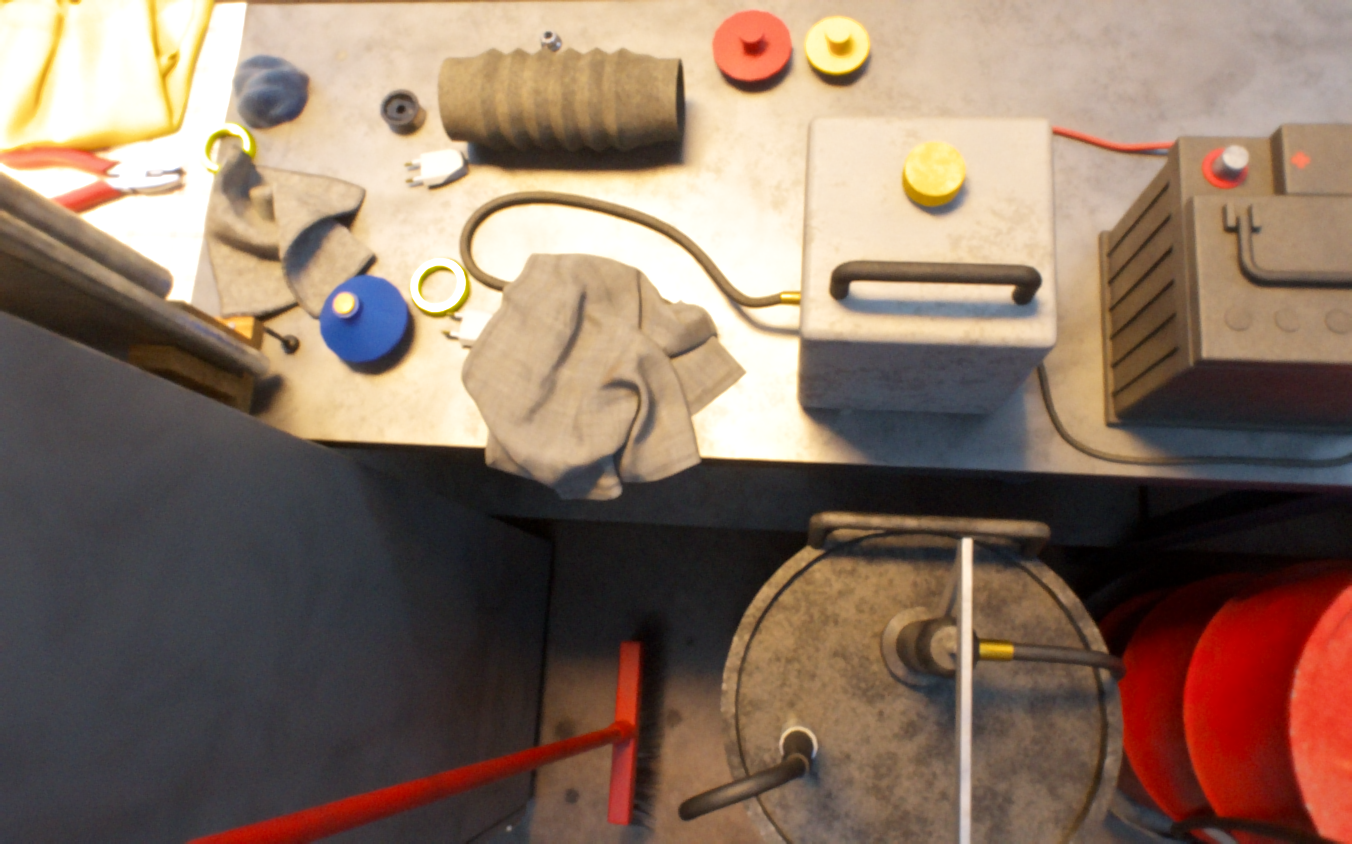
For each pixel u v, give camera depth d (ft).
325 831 2.232
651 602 5.451
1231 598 3.460
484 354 2.731
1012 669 2.837
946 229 2.052
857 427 2.639
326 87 3.048
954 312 2.009
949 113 2.823
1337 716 2.724
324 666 2.739
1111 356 2.577
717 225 2.812
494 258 2.856
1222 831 3.488
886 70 2.874
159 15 3.137
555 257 2.800
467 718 4.023
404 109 2.985
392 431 2.764
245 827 2.005
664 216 2.835
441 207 2.912
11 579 1.610
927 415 2.628
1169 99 2.768
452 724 3.840
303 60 3.079
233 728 2.288
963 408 2.522
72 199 2.974
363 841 3.041
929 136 2.104
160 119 3.006
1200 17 2.817
